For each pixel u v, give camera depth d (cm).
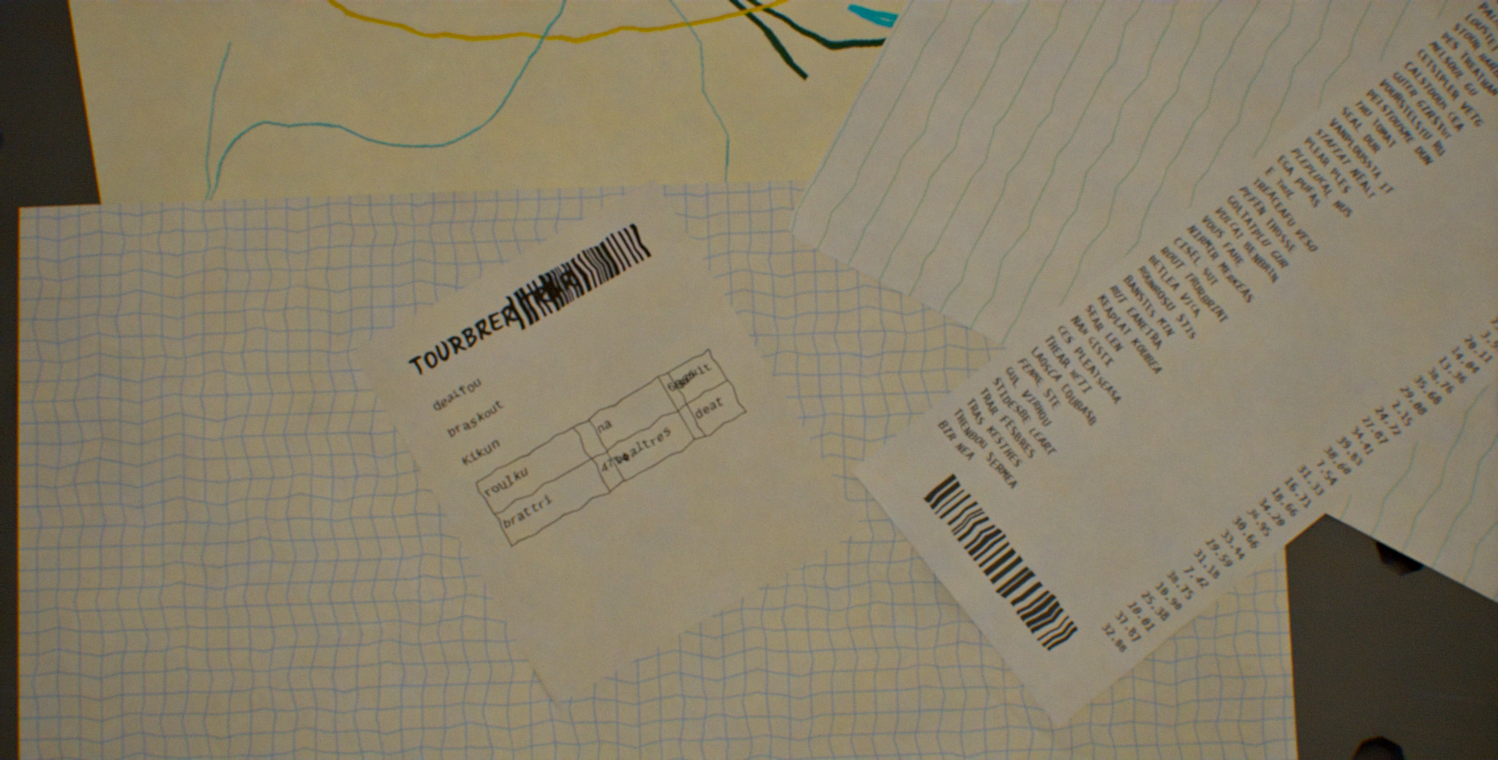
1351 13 98.2
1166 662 94.9
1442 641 95.2
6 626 94.9
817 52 97.9
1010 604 95.1
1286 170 97.2
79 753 94.2
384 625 94.9
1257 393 96.2
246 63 97.7
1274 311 96.5
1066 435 95.9
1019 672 94.8
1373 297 96.7
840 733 94.5
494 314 96.4
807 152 97.4
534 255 96.7
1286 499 95.7
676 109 97.6
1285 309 96.6
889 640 95.0
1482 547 95.6
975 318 96.4
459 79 97.7
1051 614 95.1
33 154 97.2
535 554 95.3
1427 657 95.1
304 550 95.3
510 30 97.9
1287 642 95.1
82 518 95.4
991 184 97.1
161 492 95.5
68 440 95.7
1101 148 97.4
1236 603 95.2
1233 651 95.0
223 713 94.5
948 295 96.5
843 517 95.5
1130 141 97.4
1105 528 95.5
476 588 95.1
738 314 96.5
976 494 95.7
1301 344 96.4
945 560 95.3
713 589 95.1
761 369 96.2
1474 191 97.2
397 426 95.8
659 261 96.7
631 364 96.1
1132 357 96.3
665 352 96.2
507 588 95.1
